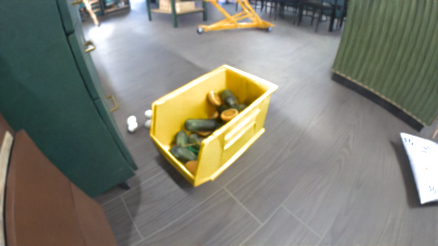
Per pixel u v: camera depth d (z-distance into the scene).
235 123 0.527
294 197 0.542
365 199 0.464
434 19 0.343
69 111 0.320
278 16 3.248
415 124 0.663
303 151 0.701
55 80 0.272
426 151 0.398
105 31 2.935
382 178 0.509
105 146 0.425
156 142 0.639
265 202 0.542
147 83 1.211
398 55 0.654
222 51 1.622
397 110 0.778
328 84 1.127
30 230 0.100
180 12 2.423
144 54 1.675
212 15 3.218
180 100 0.682
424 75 0.529
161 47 1.804
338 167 0.608
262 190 0.581
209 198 0.571
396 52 0.665
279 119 0.871
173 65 1.420
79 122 0.347
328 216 0.457
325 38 2.104
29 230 0.098
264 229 0.466
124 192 0.583
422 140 0.461
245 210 0.527
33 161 0.189
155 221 0.501
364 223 0.390
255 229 0.469
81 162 0.392
